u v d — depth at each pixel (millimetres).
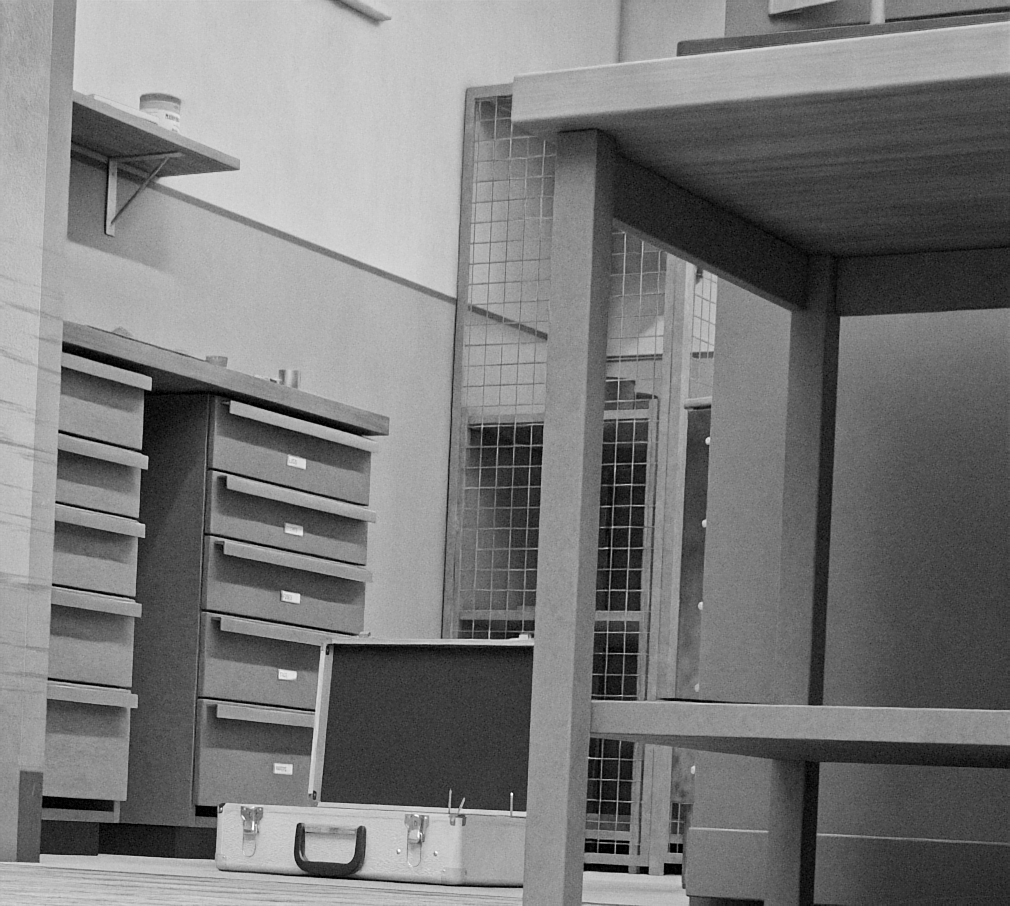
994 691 3354
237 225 6665
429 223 7434
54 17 4345
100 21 6176
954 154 2763
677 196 2952
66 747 5285
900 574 3417
